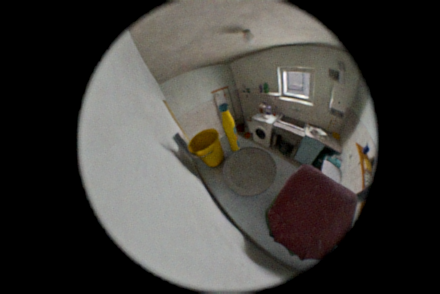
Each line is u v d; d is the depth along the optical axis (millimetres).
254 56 1221
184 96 1620
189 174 247
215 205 224
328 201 60
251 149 371
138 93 129
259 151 348
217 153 335
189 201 123
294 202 110
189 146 337
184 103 1698
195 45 483
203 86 1784
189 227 64
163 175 108
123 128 53
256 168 305
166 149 194
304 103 1104
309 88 881
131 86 88
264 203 202
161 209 53
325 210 52
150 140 127
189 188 169
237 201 235
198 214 109
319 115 933
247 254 61
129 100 78
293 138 1474
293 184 136
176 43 311
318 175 112
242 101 2645
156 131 185
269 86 1560
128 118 70
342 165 374
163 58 429
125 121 60
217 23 210
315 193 95
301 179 132
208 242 57
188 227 63
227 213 222
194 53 670
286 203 117
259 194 231
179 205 89
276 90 1482
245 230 152
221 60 1394
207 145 432
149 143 118
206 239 62
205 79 1717
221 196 263
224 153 424
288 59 776
